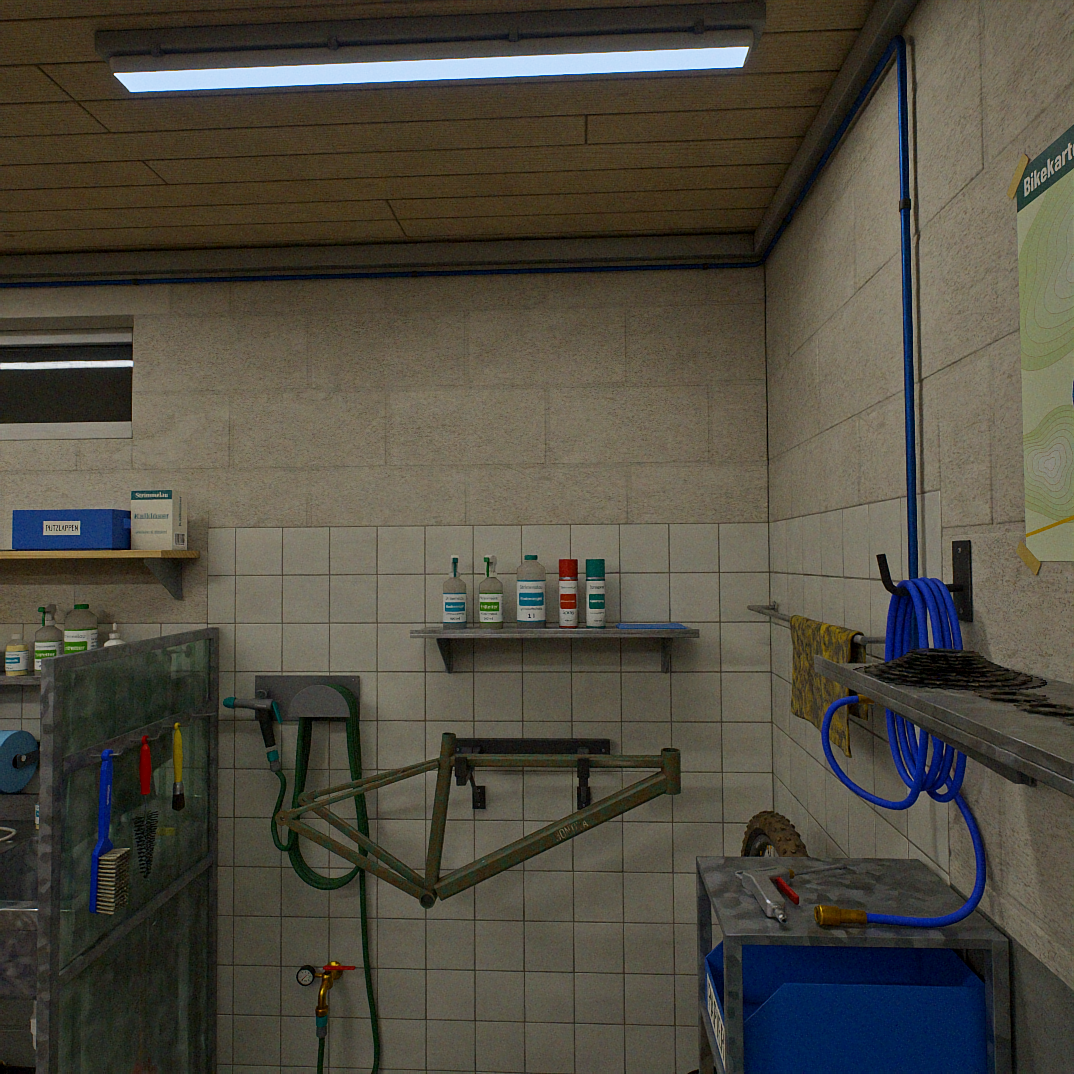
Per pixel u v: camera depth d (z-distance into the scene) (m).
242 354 2.397
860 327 1.529
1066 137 0.876
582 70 1.418
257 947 2.335
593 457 2.328
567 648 2.314
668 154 1.856
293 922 2.332
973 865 1.103
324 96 1.614
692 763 2.283
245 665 2.365
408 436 2.360
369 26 1.379
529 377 2.346
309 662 2.354
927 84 1.226
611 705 2.301
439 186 2.008
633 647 2.303
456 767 1.967
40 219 2.184
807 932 1.018
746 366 2.312
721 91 1.607
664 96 1.623
